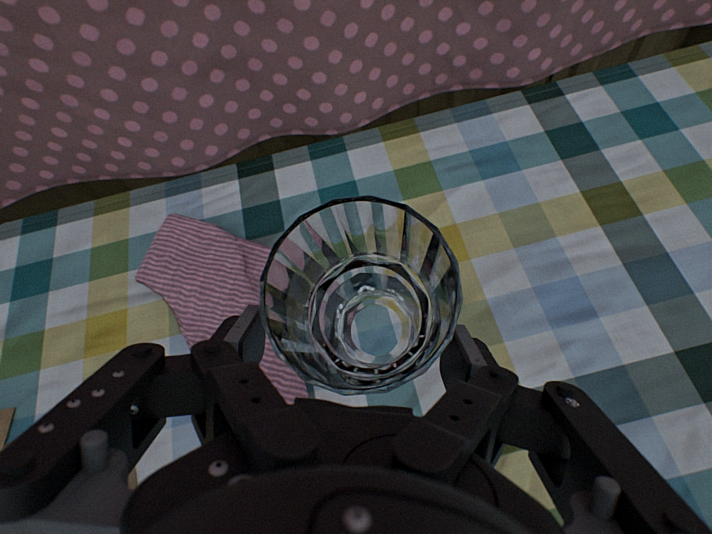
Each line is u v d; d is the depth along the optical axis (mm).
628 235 370
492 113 448
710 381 313
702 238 362
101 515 84
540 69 448
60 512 84
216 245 394
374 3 363
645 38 691
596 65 721
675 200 380
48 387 370
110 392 109
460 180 416
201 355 131
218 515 51
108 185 684
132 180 645
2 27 313
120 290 405
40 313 404
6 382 376
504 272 368
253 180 445
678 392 312
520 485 298
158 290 381
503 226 388
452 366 163
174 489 83
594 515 95
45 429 93
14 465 82
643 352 327
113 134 407
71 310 401
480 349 165
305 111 436
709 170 389
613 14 429
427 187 416
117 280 410
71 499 87
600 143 416
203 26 353
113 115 387
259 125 451
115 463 97
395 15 381
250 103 426
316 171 441
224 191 443
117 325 389
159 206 444
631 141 413
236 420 97
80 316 397
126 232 434
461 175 418
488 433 115
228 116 427
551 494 122
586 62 703
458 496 55
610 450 106
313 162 446
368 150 445
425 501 52
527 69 443
